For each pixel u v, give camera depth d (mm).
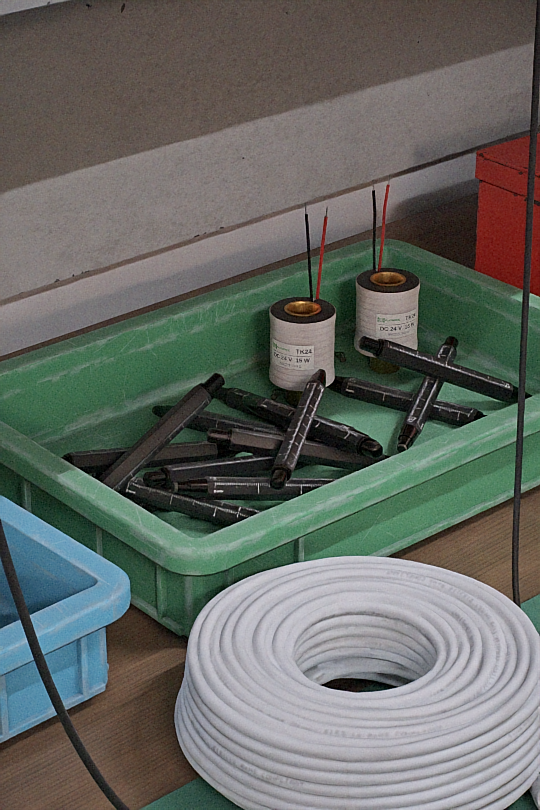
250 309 1244
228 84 1329
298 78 1372
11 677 902
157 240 1334
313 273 1271
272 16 1335
